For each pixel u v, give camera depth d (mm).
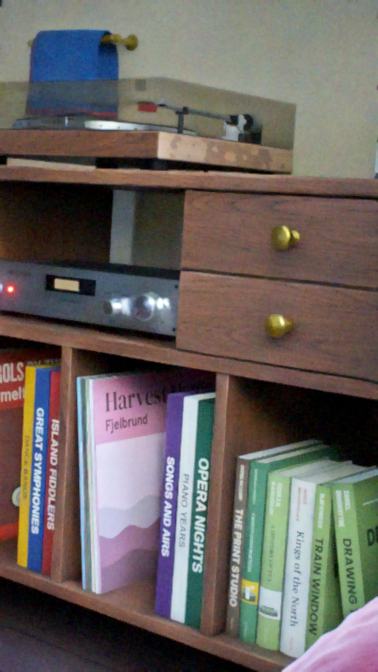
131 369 1734
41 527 1695
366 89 1811
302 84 1886
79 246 2022
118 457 1657
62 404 1639
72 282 1685
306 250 1359
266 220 1393
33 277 1738
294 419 1590
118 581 1658
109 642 1806
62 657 1735
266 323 1364
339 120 1845
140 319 1580
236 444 1481
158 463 1731
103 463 1631
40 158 1797
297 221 1365
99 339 1581
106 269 1752
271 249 1391
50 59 2139
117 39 2066
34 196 1919
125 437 1670
